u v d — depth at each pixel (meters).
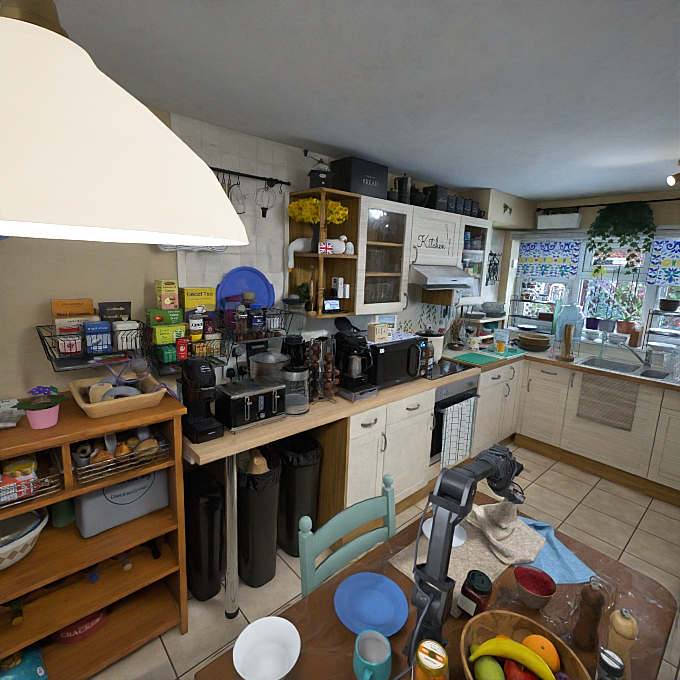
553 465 3.378
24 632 1.383
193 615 1.853
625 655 0.898
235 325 2.045
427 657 0.826
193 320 1.854
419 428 2.553
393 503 1.460
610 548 2.409
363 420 2.149
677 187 3.028
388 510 1.448
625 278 3.570
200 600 1.916
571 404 3.273
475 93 1.484
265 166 2.165
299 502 2.134
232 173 1.980
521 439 3.672
